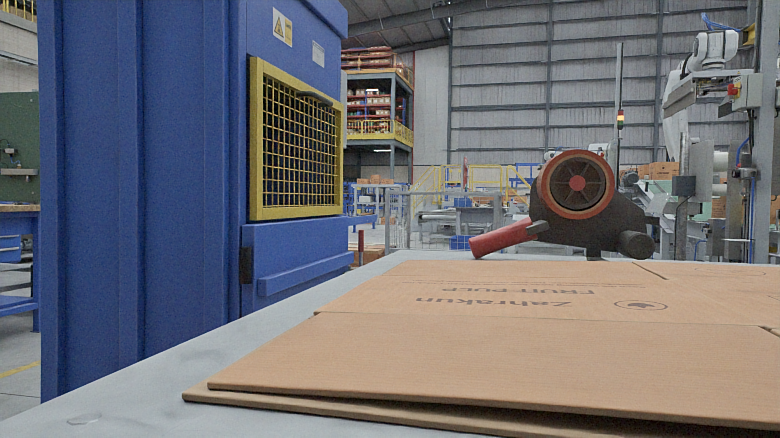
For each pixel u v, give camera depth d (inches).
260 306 58.36
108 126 60.51
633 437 7.51
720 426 8.01
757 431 7.87
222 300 56.36
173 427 7.96
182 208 58.52
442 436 7.75
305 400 8.60
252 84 57.95
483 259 30.50
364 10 1168.28
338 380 8.89
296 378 9.06
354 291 17.75
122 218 59.04
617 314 13.54
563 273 21.05
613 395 8.02
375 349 10.67
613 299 15.54
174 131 58.47
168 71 58.42
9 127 142.60
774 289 17.25
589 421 8.04
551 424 7.89
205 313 56.87
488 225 423.30
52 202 61.23
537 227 28.97
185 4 57.65
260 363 9.92
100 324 61.56
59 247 61.58
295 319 14.95
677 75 344.45
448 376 8.99
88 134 61.19
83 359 62.26
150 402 8.91
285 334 12.08
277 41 65.03
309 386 8.66
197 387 9.15
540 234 31.10
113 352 61.24
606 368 9.37
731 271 21.60
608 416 7.63
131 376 10.17
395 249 148.48
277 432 7.81
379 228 632.76
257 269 57.48
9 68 283.31
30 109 140.80
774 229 104.14
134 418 8.28
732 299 15.39
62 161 61.73
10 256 259.97
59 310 61.82
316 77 77.65
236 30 56.28
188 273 58.58
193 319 58.59
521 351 10.47
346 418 8.32
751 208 94.46
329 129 87.30
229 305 57.47
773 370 9.15
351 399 8.67
